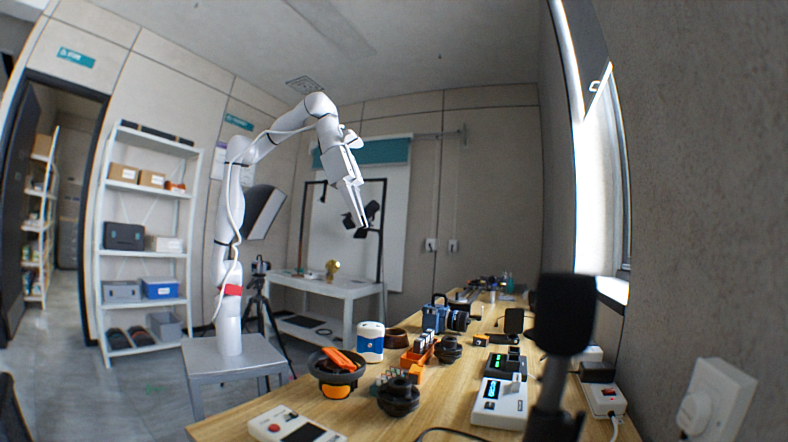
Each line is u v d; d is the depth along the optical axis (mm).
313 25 1833
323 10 1667
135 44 1338
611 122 972
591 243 1016
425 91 2960
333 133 700
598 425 288
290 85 2827
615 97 931
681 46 206
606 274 975
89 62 966
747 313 117
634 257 434
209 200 2402
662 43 252
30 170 1164
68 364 722
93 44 940
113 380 920
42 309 981
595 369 374
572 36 1042
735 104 134
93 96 1112
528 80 2472
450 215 2708
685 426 120
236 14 1588
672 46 228
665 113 294
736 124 139
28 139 741
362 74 2660
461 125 2759
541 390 172
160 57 1625
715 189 190
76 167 2589
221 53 2071
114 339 1162
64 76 777
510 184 2513
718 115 168
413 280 2781
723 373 112
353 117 3307
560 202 1426
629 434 242
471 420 338
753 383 76
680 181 272
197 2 1329
